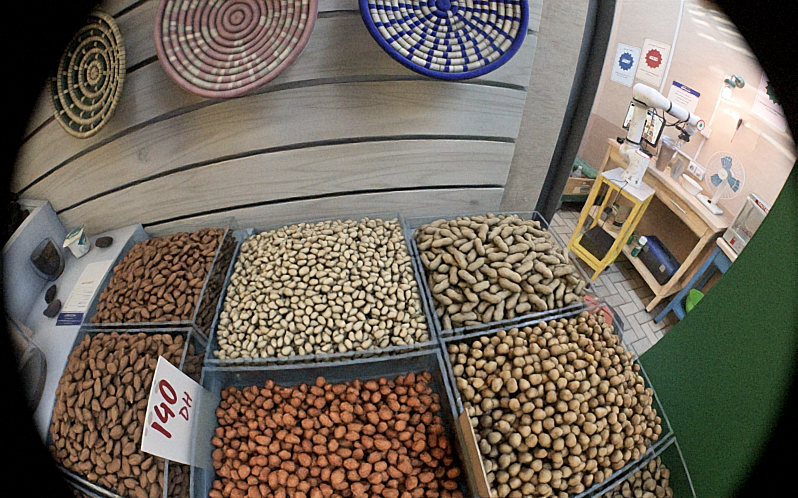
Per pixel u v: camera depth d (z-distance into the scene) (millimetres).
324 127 408
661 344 393
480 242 410
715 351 266
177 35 201
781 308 146
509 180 570
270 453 236
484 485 181
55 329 218
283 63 265
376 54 338
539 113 461
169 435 176
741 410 187
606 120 2179
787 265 137
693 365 311
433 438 262
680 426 311
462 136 474
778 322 149
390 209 553
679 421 317
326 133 417
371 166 477
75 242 318
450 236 443
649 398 261
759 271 189
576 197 2369
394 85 379
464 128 451
